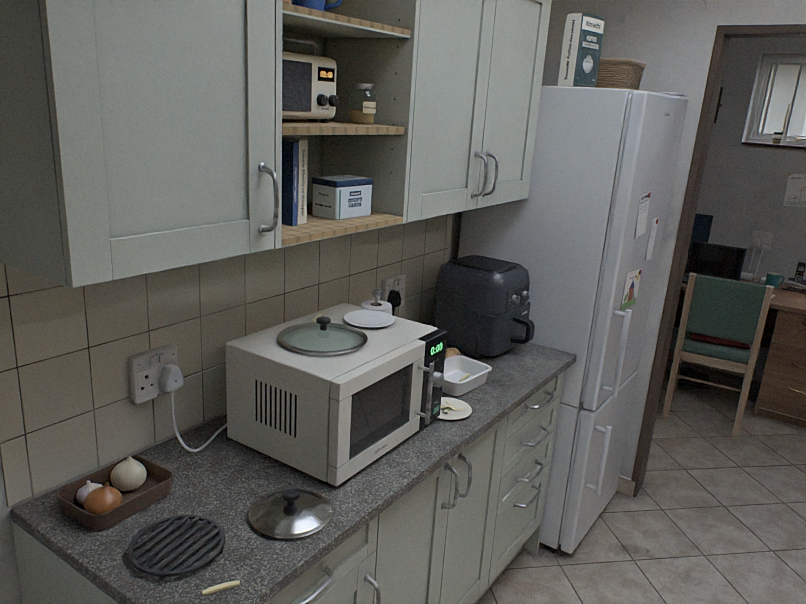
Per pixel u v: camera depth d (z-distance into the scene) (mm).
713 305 3766
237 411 1655
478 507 2114
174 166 1174
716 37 2595
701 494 3260
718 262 4386
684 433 3875
